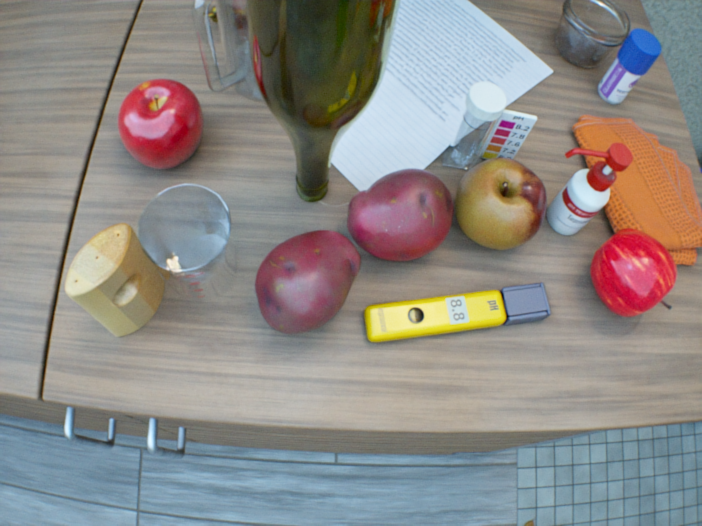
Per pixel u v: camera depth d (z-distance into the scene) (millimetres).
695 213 521
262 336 448
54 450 1149
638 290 422
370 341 454
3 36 550
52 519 1084
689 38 785
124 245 352
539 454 1249
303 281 394
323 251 408
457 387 445
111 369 424
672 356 471
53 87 524
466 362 454
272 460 1203
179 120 443
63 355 424
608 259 438
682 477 1243
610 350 468
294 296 393
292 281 395
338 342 451
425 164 520
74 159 493
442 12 604
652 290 419
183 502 1143
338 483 1194
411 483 1207
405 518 1175
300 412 427
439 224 436
